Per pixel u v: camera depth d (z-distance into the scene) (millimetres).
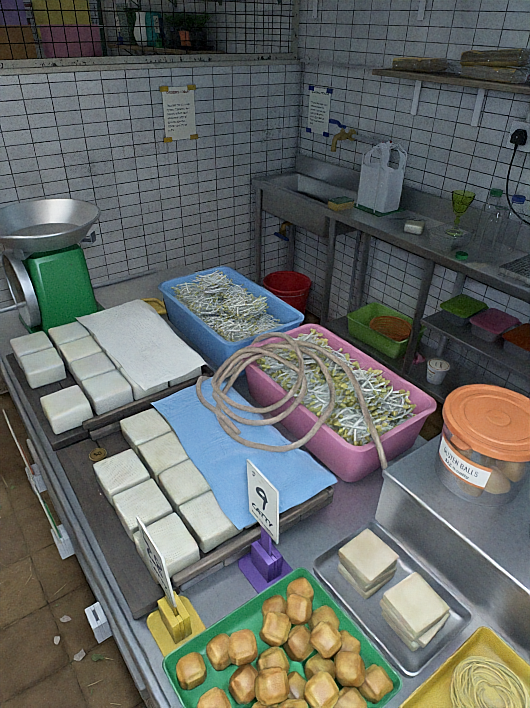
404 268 2217
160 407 854
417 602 579
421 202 2008
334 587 654
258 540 660
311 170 2482
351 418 801
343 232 2232
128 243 2234
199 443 783
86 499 729
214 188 2361
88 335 1037
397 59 1739
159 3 3151
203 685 551
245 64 2147
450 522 618
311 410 820
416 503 652
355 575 634
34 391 937
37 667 1281
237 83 2172
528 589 544
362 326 2181
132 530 655
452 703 530
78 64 1802
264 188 2386
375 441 740
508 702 515
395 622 582
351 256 2473
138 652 572
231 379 896
